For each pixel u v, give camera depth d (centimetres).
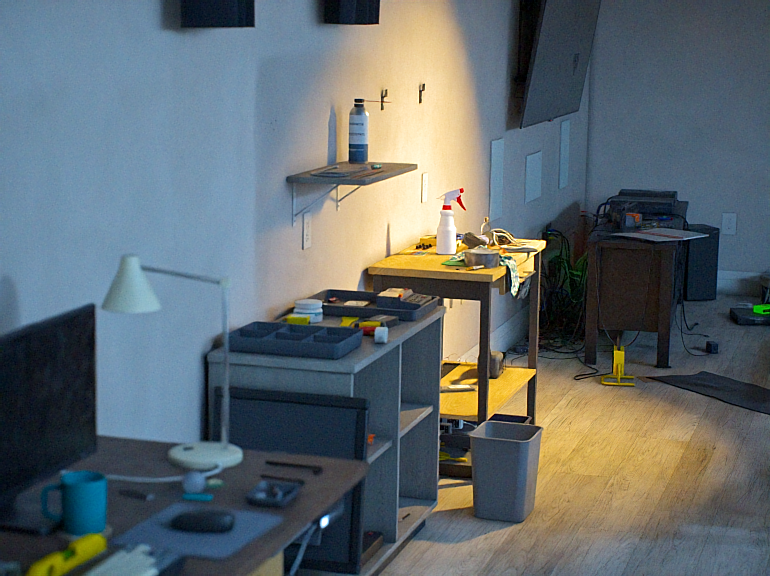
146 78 414.5
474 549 523.4
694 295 970.0
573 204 977.7
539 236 886.7
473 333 761.0
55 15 368.3
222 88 461.3
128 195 409.0
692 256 965.5
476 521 551.7
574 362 799.4
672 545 530.8
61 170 375.5
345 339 461.9
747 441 659.5
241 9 428.6
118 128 401.5
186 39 436.1
